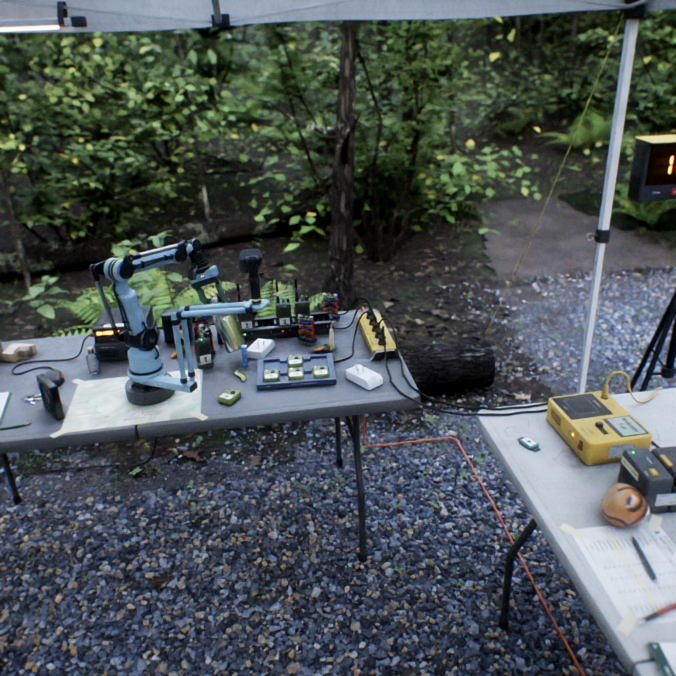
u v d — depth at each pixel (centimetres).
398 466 301.3
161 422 205.4
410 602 231.2
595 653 210.8
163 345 255.6
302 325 248.5
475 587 235.9
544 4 238.8
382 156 498.1
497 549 252.8
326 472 299.9
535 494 168.2
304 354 244.3
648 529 155.3
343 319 272.0
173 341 256.6
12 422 208.6
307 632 221.6
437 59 590.3
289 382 221.1
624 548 150.0
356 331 251.5
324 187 546.6
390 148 494.5
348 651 214.6
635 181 265.0
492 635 217.6
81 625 227.3
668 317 289.2
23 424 206.0
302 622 225.6
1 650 219.4
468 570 244.2
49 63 548.7
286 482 294.6
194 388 208.9
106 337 240.6
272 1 226.1
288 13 228.4
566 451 184.3
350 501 280.6
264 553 254.8
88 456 317.1
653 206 629.9
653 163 258.1
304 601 232.3
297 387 222.2
